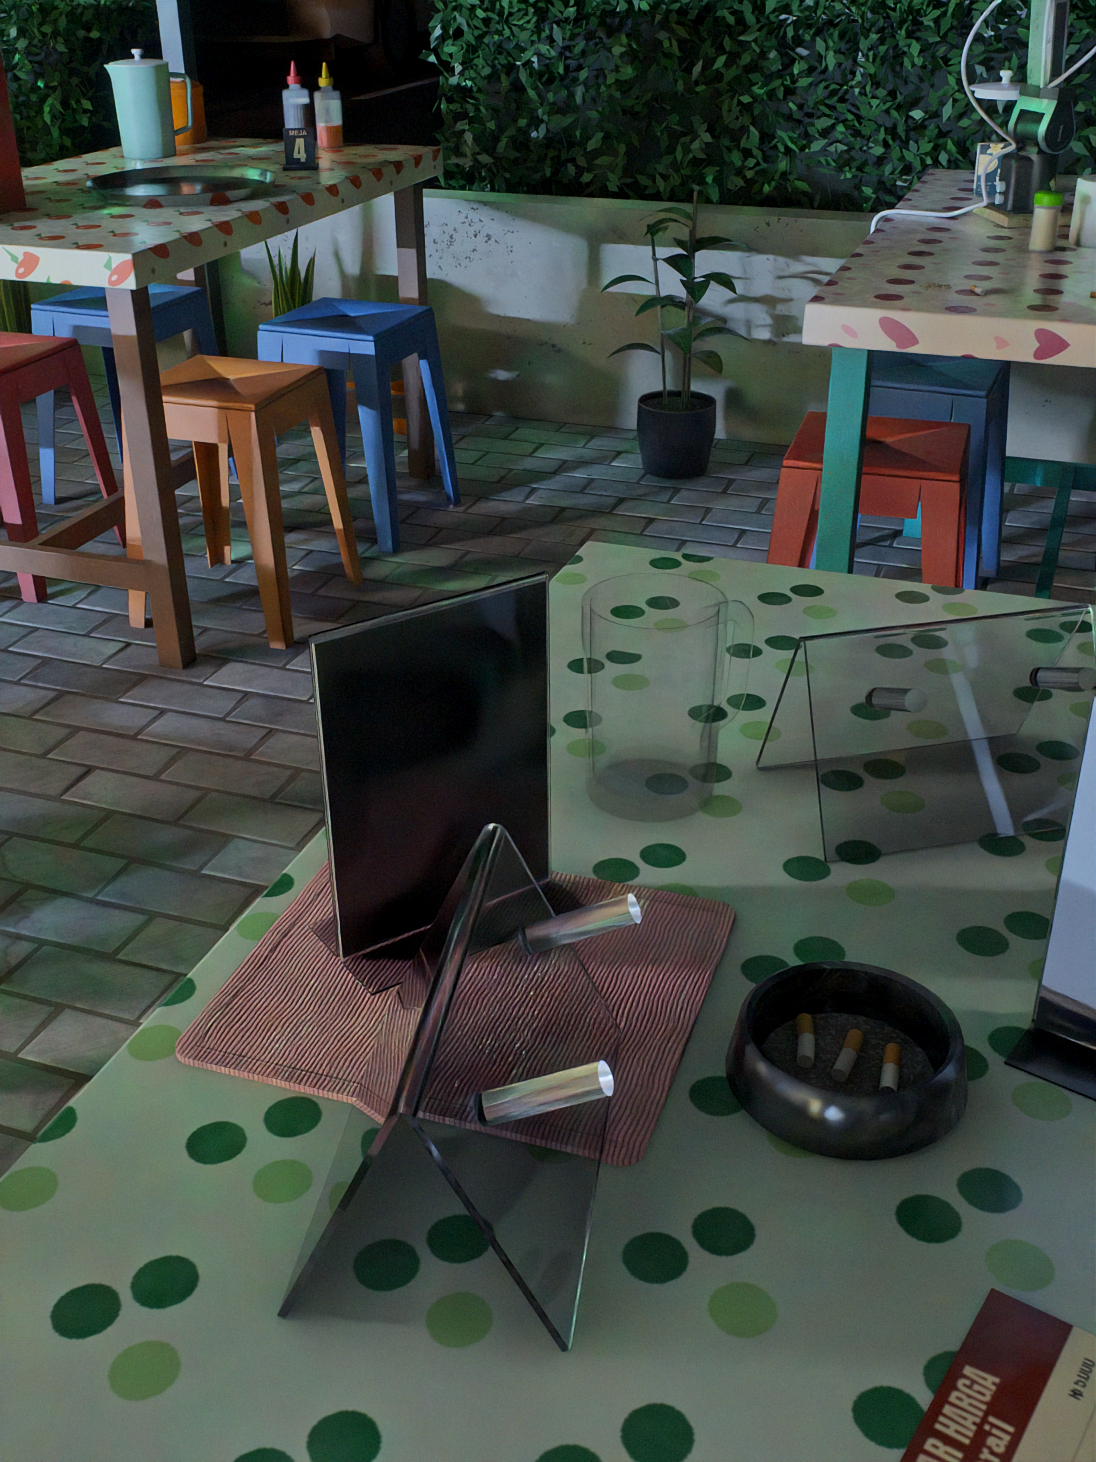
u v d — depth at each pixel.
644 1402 0.554
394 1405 0.554
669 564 1.248
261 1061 0.713
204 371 2.842
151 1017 0.749
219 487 3.096
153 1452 0.538
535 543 3.286
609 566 1.245
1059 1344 0.574
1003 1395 0.554
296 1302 0.595
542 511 3.460
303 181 2.954
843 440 2.141
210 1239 0.624
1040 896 0.831
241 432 2.679
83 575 2.752
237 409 2.720
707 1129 0.677
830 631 1.132
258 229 2.693
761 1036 0.722
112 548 3.283
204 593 3.067
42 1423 0.549
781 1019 0.733
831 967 0.729
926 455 2.381
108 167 3.130
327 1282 0.604
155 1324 0.587
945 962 0.781
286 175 3.020
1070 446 3.613
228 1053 0.718
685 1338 0.579
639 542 3.289
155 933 2.058
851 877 0.849
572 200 3.830
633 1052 0.716
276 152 3.294
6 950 2.030
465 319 4.000
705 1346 0.576
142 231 2.522
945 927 0.807
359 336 3.073
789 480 2.379
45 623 2.946
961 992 0.759
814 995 0.740
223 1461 0.535
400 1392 0.559
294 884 0.848
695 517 3.413
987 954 0.786
